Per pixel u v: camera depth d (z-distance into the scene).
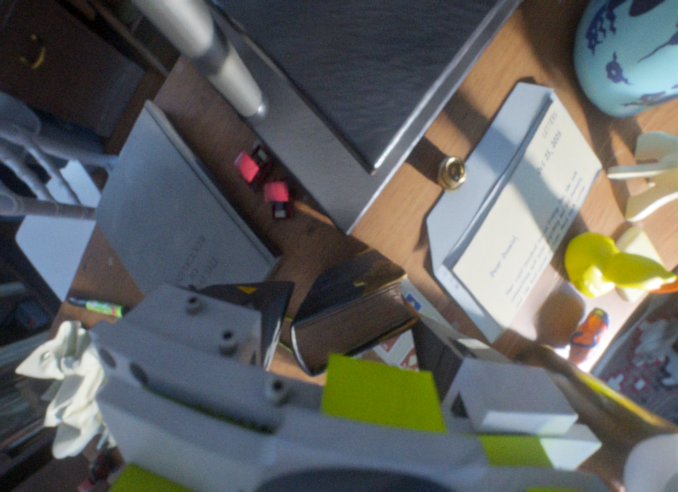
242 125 0.235
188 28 0.092
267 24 0.103
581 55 0.194
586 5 0.196
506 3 0.177
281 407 0.052
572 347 0.227
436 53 0.101
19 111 0.835
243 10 0.103
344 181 0.197
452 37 0.100
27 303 1.014
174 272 0.221
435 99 0.188
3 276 1.042
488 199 0.224
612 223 0.226
